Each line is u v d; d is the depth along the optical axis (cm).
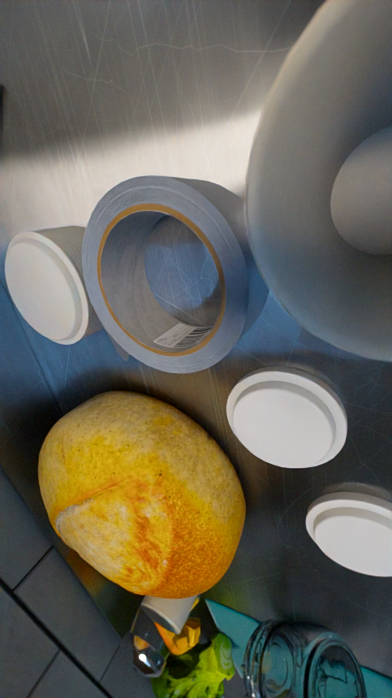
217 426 25.5
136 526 21.3
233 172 15.6
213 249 13.6
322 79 6.6
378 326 8.6
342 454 21.1
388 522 20.6
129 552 22.4
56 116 18.6
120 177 18.6
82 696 43.6
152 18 13.9
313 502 24.5
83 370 30.7
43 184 21.7
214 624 49.8
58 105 18.2
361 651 32.8
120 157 18.0
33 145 20.4
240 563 35.3
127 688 53.4
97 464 22.0
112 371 28.5
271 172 7.6
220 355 16.3
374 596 27.0
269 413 20.2
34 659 36.4
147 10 13.8
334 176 12.9
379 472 20.4
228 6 12.4
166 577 22.7
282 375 19.3
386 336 8.1
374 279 11.5
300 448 20.4
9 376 31.1
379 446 19.4
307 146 8.7
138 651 28.5
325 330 8.2
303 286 9.0
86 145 18.6
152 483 21.2
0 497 32.2
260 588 36.1
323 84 6.8
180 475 21.9
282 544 29.6
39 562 37.0
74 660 42.4
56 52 16.6
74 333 21.4
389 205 12.9
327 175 12.0
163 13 13.6
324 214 13.0
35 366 33.7
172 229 18.8
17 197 23.5
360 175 12.8
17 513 34.0
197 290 20.1
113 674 49.9
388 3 5.4
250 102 13.8
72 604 41.5
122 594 48.7
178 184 12.8
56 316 20.9
